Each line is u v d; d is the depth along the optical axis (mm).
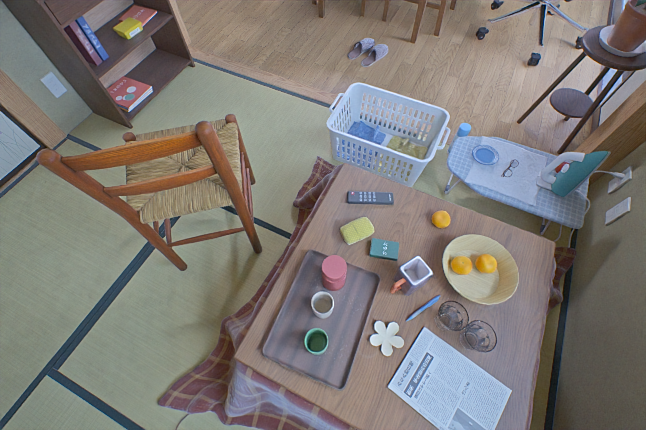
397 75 2146
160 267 1523
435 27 2298
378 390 925
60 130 1872
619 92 1770
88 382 1296
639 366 968
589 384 1125
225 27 2418
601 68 2149
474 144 1594
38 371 1318
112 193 973
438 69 2170
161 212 1147
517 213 1641
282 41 2332
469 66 2180
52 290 1476
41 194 1725
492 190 1465
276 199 1696
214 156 905
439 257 1115
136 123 1964
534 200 1435
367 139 1872
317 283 1071
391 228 1170
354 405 908
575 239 1570
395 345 976
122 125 1957
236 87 2107
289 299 1045
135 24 1785
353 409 904
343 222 1184
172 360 1330
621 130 1380
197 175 995
